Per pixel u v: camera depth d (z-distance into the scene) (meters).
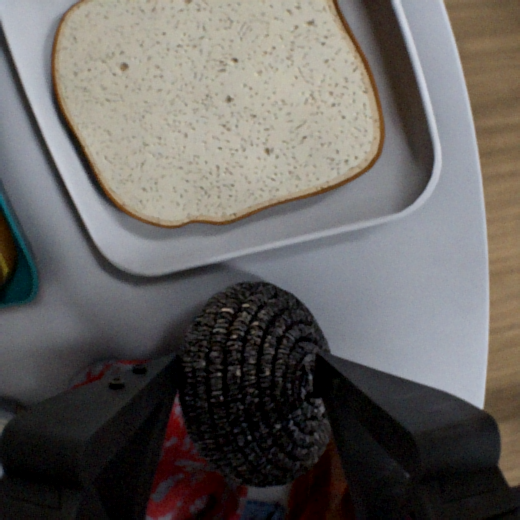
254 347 0.130
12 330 0.223
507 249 0.306
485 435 0.067
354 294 0.170
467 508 0.057
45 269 0.191
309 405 0.140
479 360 0.178
